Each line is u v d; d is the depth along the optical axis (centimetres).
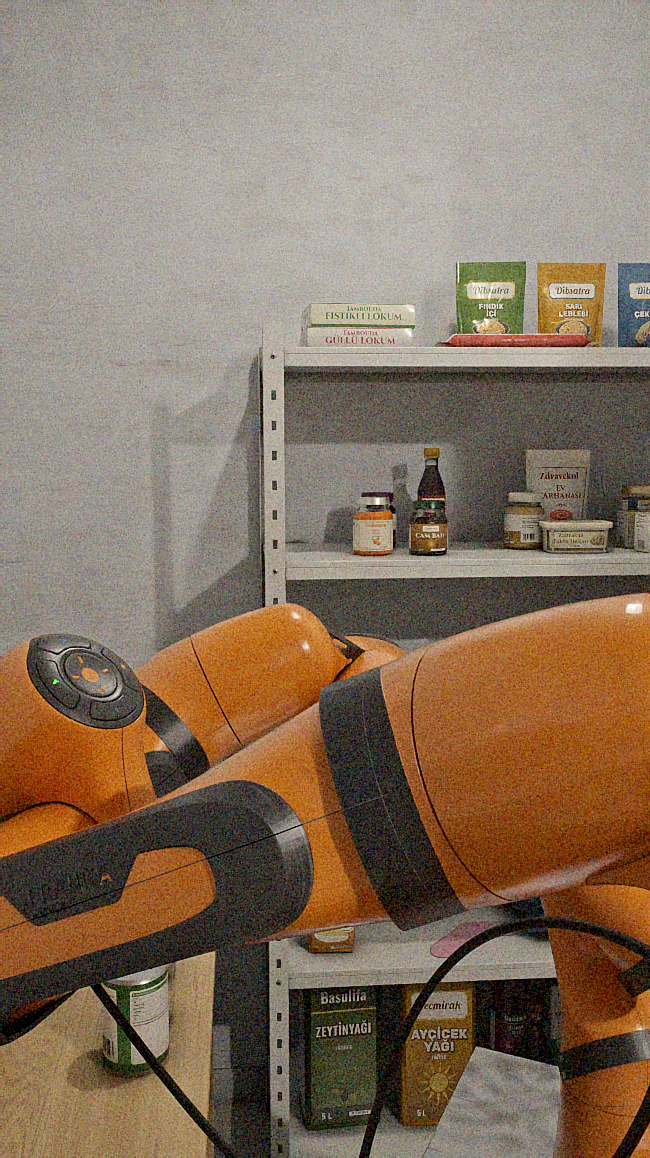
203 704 83.3
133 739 53.9
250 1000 220.8
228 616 210.3
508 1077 125.5
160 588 208.4
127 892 39.8
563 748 34.6
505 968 182.6
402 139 201.7
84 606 207.5
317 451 207.7
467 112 202.1
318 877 38.3
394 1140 190.6
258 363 199.8
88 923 40.6
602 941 92.3
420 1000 51.1
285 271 202.8
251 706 84.1
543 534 186.6
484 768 35.9
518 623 38.7
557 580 215.2
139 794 53.9
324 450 207.8
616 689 34.1
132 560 207.2
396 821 37.5
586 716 34.4
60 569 206.2
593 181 205.8
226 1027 221.1
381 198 202.7
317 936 185.4
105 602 207.8
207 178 199.5
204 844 38.6
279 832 37.9
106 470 204.6
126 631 208.9
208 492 206.8
